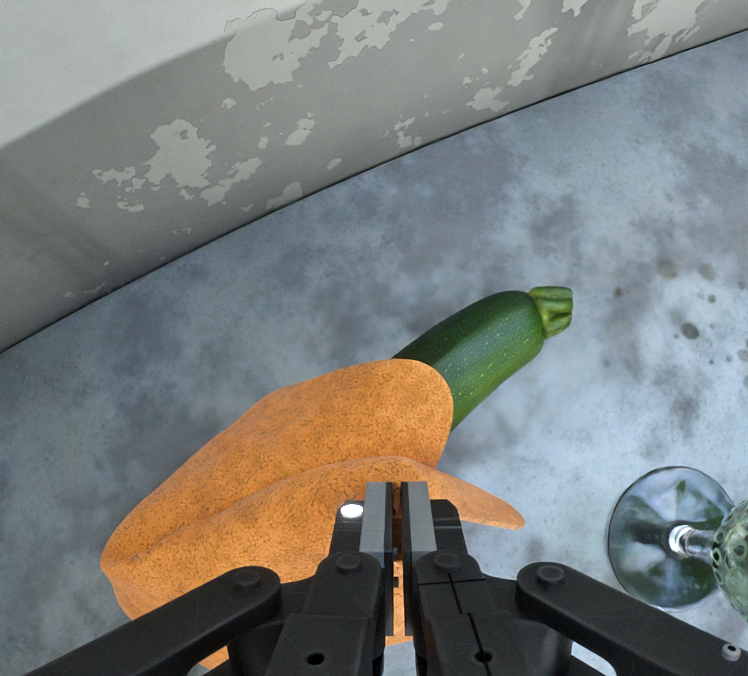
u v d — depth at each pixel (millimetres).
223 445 207
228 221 261
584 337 247
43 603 227
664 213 260
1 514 238
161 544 163
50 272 225
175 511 185
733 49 286
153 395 249
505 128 275
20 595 228
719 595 217
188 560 158
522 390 243
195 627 79
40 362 255
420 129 261
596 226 260
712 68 283
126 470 241
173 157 201
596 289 252
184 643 75
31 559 232
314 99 208
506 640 69
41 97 146
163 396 249
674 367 242
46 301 243
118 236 228
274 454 193
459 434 240
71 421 247
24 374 254
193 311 258
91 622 224
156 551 162
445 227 263
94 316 260
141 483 239
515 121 276
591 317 249
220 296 259
